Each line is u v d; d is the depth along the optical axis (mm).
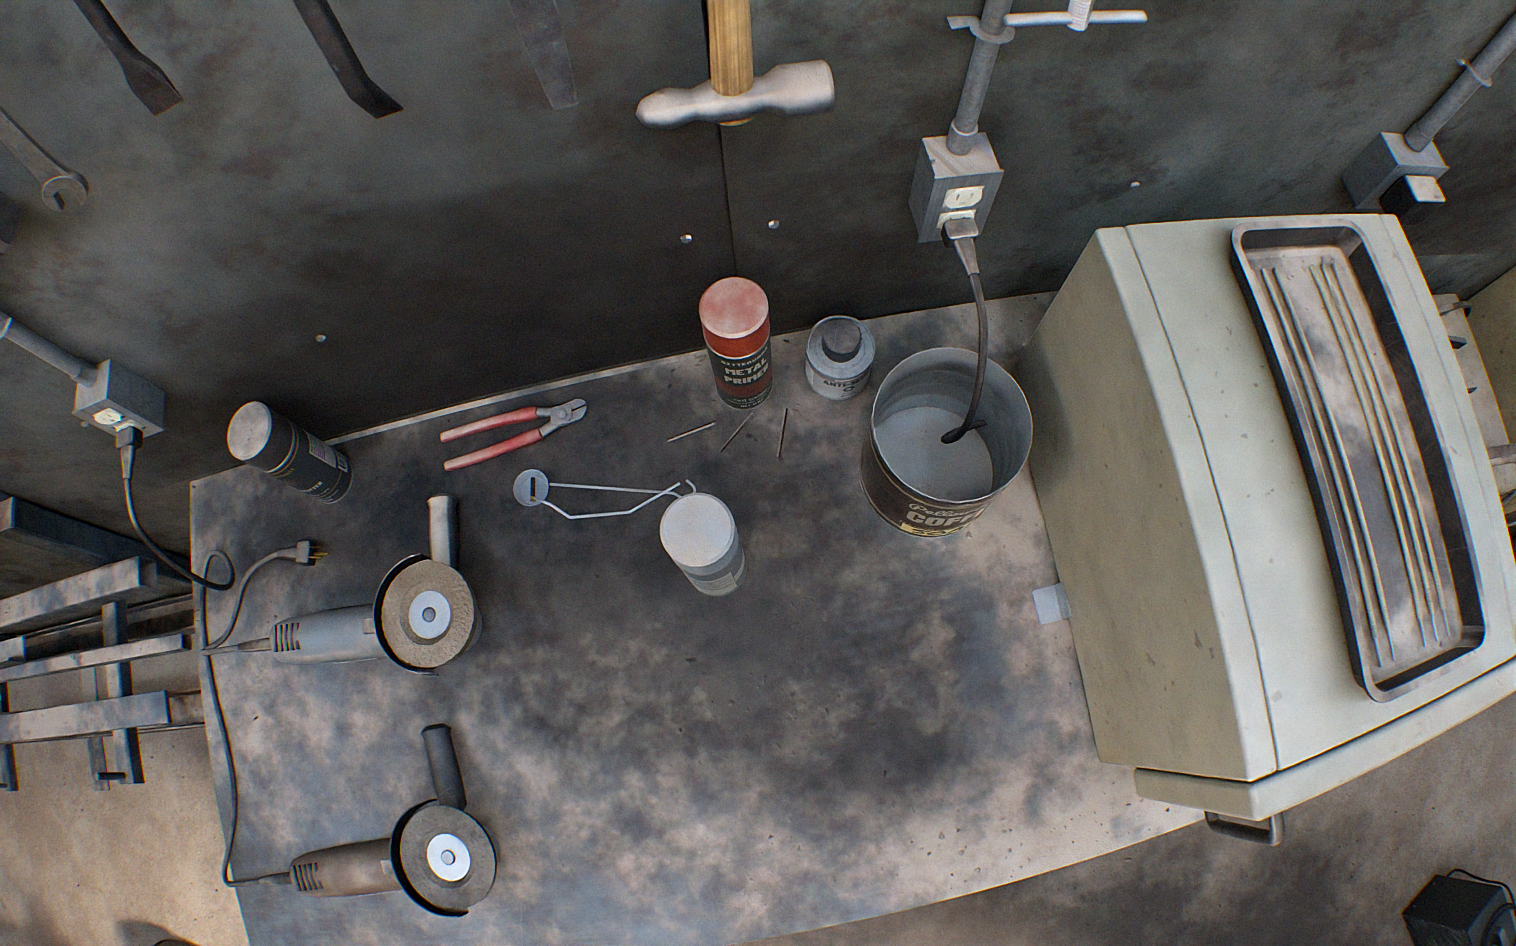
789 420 987
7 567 1031
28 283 468
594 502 963
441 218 631
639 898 866
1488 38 516
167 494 989
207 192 488
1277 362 591
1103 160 745
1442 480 580
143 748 1722
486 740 902
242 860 854
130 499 677
